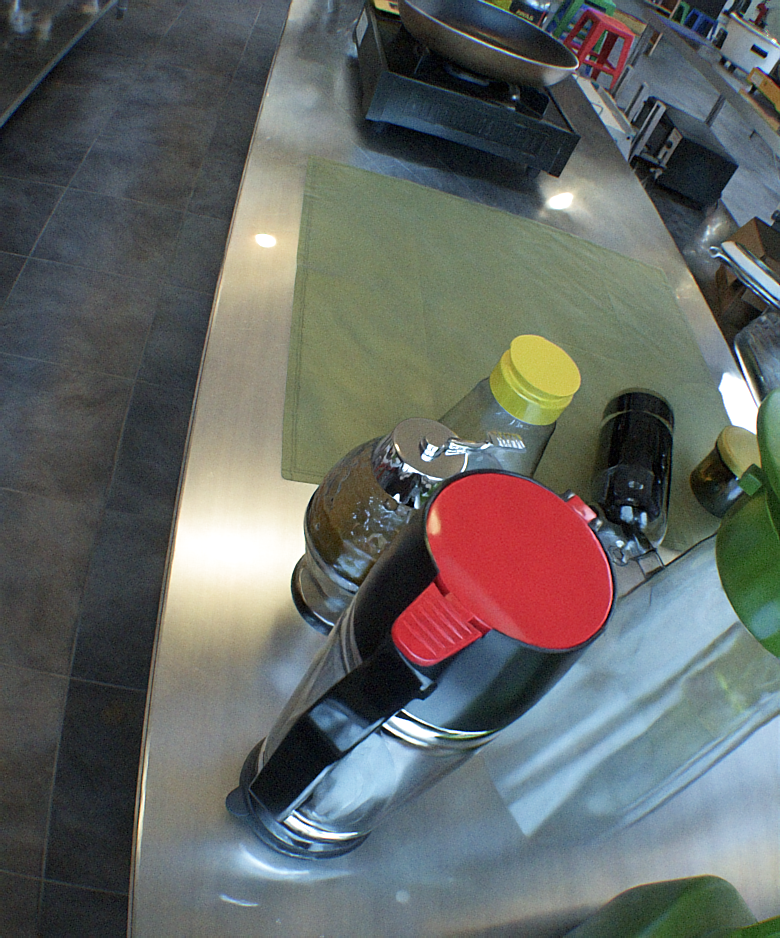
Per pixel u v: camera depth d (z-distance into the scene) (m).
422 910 0.373
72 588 1.269
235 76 2.730
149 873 0.340
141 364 1.643
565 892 0.404
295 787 0.232
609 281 0.876
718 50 2.632
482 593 0.208
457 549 0.215
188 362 1.694
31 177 1.933
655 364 0.794
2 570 1.238
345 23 1.195
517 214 0.905
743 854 0.454
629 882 0.419
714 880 0.341
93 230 1.872
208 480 0.505
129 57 2.593
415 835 0.401
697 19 7.515
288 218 0.730
